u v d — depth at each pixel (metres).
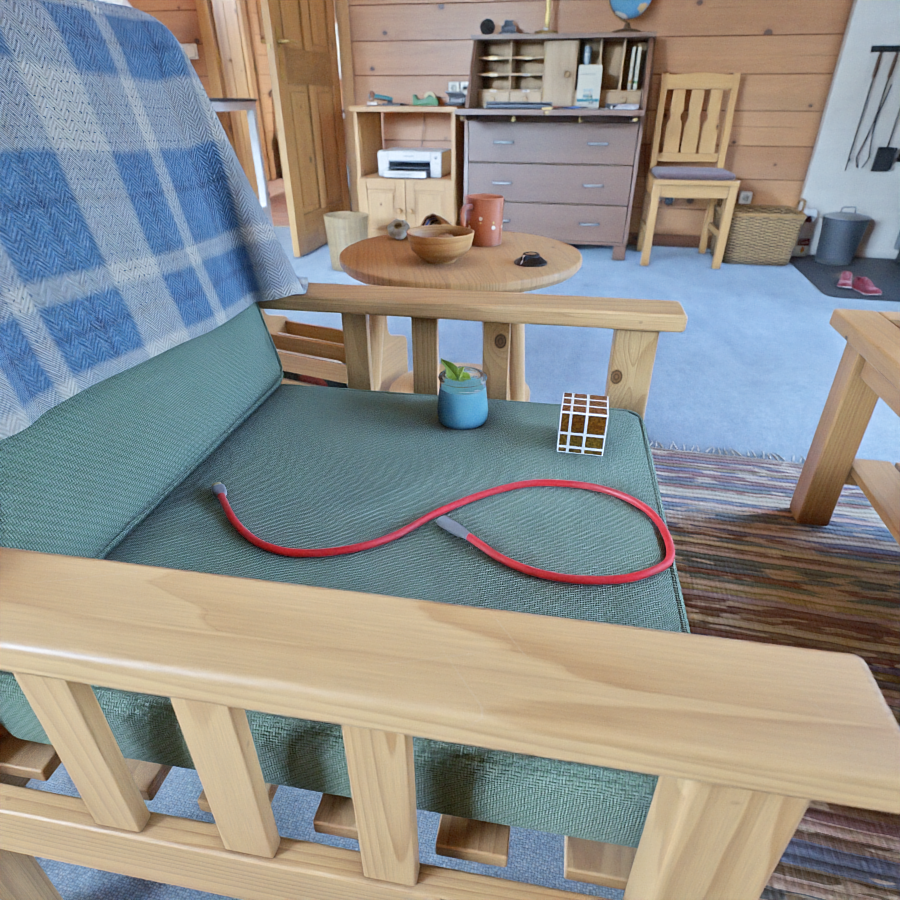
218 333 0.772
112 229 0.603
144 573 0.366
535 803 0.423
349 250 1.251
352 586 0.547
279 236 4.000
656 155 3.374
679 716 0.282
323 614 0.337
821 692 0.294
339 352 1.532
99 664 0.313
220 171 0.767
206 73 3.862
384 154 3.490
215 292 0.749
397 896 0.440
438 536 0.613
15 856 0.573
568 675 0.302
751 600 1.108
